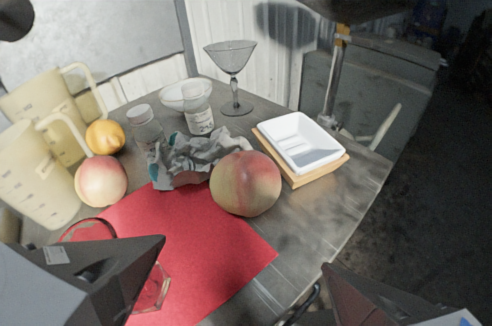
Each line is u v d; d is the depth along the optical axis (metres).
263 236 0.215
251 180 0.184
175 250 0.203
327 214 0.228
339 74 0.582
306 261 0.189
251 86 0.910
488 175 1.187
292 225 0.222
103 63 0.409
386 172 0.266
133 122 0.252
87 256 0.052
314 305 0.800
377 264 0.897
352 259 0.945
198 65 0.664
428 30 1.975
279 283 0.175
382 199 1.203
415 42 1.631
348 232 0.207
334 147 0.252
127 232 0.220
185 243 0.209
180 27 0.486
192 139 0.307
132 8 0.378
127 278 0.056
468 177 1.217
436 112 2.058
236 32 0.687
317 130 0.277
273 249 0.199
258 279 0.180
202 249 0.204
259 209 0.196
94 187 0.205
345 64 0.835
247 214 0.197
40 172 0.180
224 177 0.196
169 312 0.154
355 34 0.893
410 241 0.950
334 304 0.079
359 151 0.305
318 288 0.240
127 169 0.311
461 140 1.598
